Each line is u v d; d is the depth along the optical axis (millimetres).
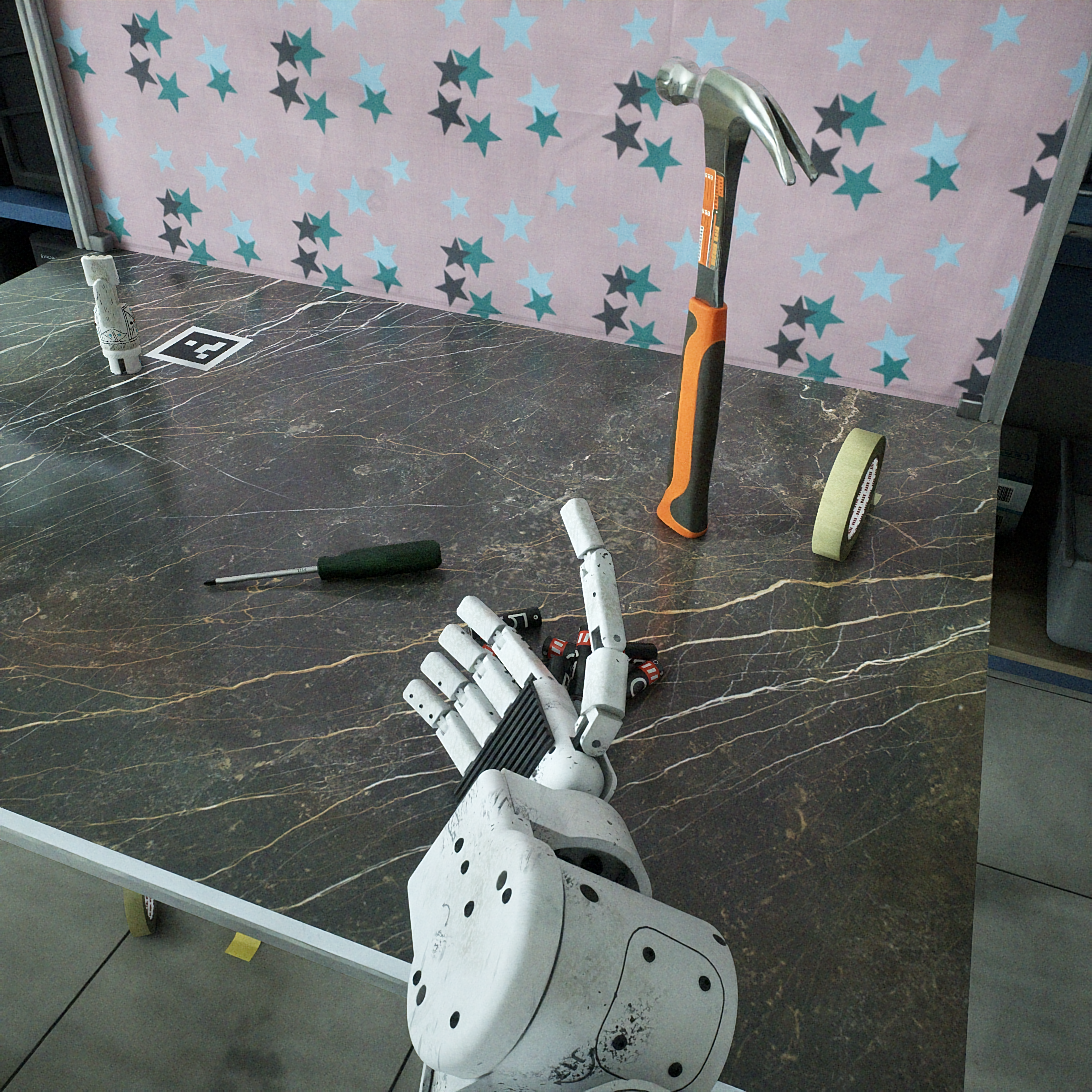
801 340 994
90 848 563
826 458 896
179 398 949
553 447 898
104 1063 1179
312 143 1064
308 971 1276
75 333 1050
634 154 952
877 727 642
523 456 885
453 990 349
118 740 617
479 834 390
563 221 1013
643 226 987
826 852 566
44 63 1104
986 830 1476
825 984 504
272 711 639
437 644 692
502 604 727
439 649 688
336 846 561
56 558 755
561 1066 342
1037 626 1572
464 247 1068
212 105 1082
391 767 606
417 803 585
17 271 1949
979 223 880
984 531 815
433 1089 375
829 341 984
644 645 671
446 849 409
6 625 695
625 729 635
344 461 871
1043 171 841
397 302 1132
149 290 1140
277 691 653
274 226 1138
